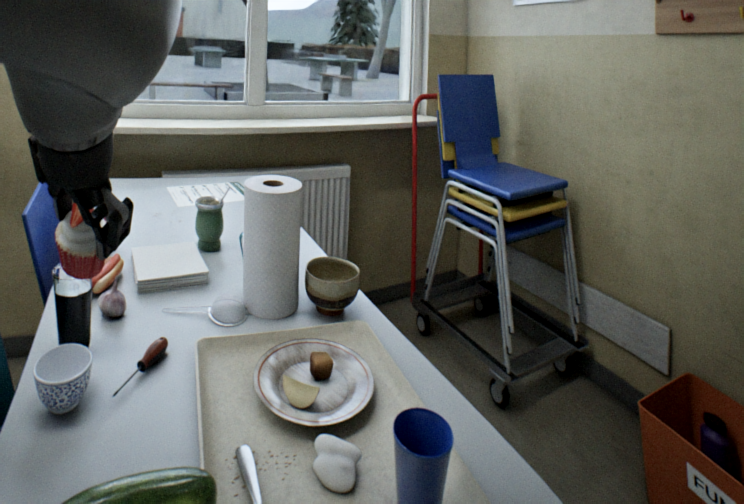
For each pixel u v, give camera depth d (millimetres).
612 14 1726
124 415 560
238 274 1015
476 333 2021
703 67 1377
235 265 1058
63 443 505
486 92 2195
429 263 2013
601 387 1612
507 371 1503
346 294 842
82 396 583
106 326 754
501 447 535
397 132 2391
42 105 310
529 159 2104
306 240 1235
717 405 1258
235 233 1251
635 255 1548
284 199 859
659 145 1502
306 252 1158
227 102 2117
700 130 1373
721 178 1304
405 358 730
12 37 194
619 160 1651
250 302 856
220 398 613
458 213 1894
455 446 539
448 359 1836
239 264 1065
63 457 487
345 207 2147
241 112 2123
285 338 763
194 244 1084
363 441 548
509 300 1540
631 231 1574
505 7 2326
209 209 1114
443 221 1949
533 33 2135
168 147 1927
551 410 1509
